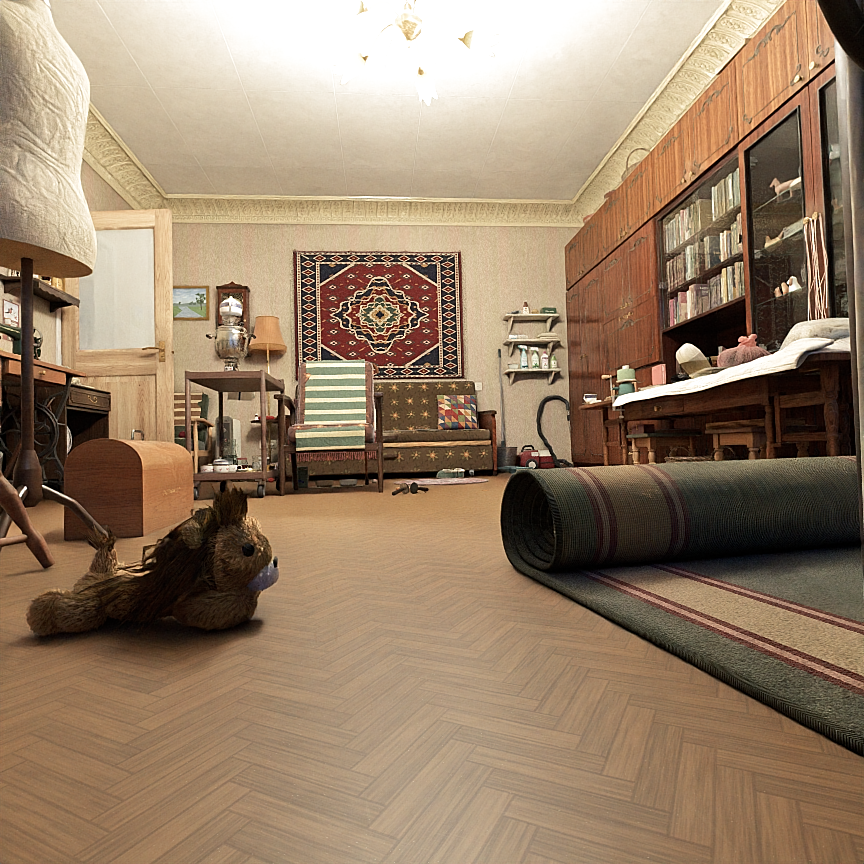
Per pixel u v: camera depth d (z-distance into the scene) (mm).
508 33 3407
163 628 785
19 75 1394
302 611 851
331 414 3673
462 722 491
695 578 949
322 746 457
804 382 2068
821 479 1149
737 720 481
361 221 5797
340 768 425
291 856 333
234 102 4000
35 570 1228
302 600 915
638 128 4417
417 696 545
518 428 5899
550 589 942
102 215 4060
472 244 5924
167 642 725
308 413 3661
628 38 3475
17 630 795
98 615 775
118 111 4067
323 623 788
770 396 2041
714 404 2387
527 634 718
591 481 1031
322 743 462
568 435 5946
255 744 463
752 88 2779
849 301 273
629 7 3231
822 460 1218
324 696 551
